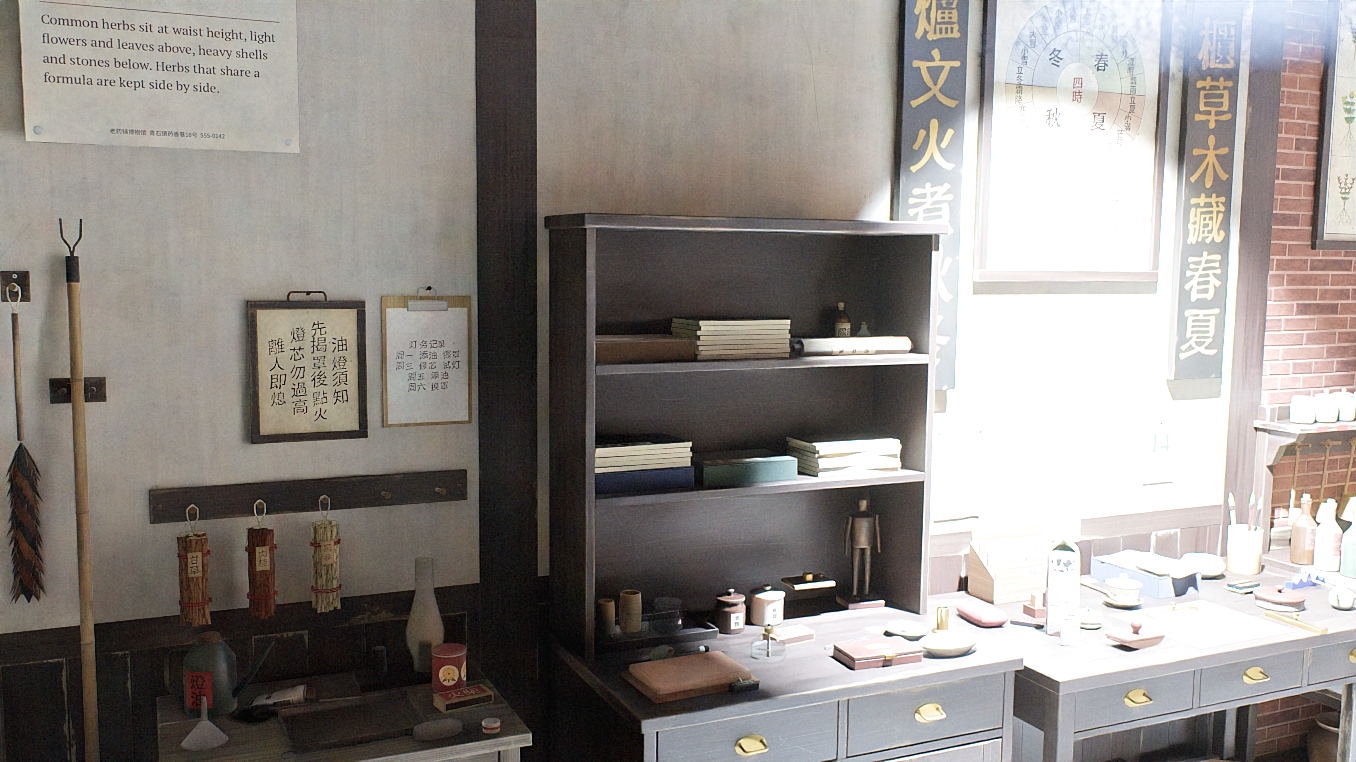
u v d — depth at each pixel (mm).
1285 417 3790
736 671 2455
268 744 2235
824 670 2553
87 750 2353
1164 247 3531
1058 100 3293
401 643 2689
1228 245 3590
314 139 2499
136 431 2414
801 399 3024
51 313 2328
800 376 3016
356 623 2641
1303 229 3773
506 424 2735
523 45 2661
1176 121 3500
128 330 2388
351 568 2624
